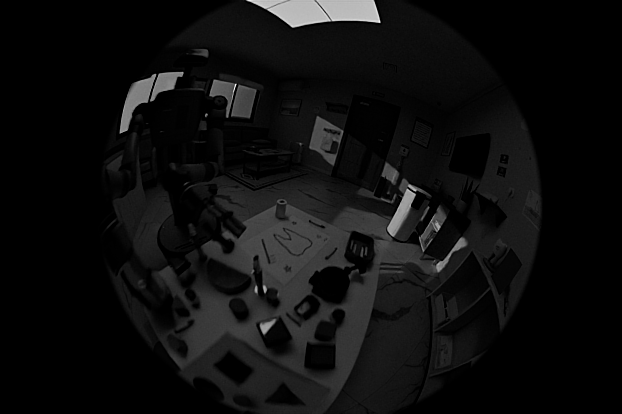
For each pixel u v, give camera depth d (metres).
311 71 2.335
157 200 0.923
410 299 0.812
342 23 0.586
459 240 0.982
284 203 0.578
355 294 0.351
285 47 1.303
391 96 2.242
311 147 3.512
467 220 0.890
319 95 2.902
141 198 0.612
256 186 1.959
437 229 1.176
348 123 2.899
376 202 2.642
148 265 0.370
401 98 2.160
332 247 0.522
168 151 0.401
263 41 1.023
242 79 2.041
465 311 0.306
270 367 0.079
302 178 2.795
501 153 0.394
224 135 2.369
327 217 1.699
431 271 1.136
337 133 3.094
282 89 3.065
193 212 0.216
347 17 0.437
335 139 3.184
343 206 2.090
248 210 1.407
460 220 0.944
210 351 0.062
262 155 1.987
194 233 0.257
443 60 0.480
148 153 0.885
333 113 2.960
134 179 0.139
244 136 2.894
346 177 3.401
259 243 0.443
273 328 0.174
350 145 3.090
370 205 2.412
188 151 1.627
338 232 0.619
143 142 0.704
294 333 0.219
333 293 0.303
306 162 3.719
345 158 3.251
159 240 0.421
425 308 0.712
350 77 2.274
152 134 0.211
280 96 3.307
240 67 1.783
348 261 0.472
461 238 0.958
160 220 0.754
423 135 2.261
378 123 2.632
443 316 0.483
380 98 2.372
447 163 1.731
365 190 3.181
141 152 0.727
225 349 0.078
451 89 0.935
